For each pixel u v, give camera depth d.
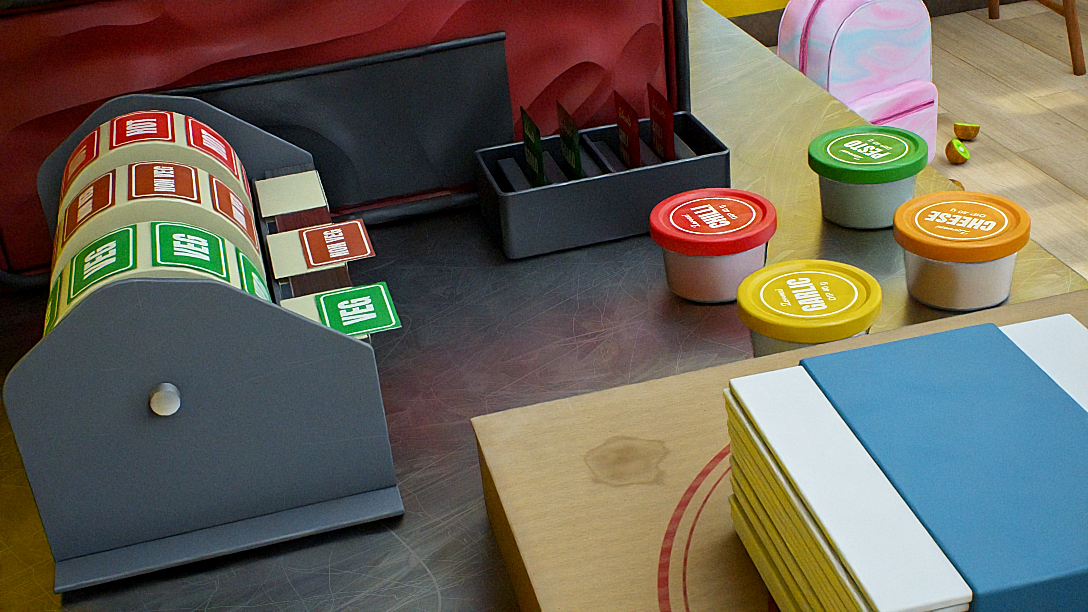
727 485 0.518
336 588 0.566
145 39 0.786
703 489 0.518
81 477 0.574
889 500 0.399
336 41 0.813
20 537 0.617
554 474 0.536
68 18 0.771
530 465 0.543
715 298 0.739
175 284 0.548
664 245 0.732
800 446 0.427
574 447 0.551
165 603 0.568
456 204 0.872
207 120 0.756
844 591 0.379
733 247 0.718
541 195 0.794
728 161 0.815
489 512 0.584
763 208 0.746
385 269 0.816
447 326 0.748
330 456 0.599
